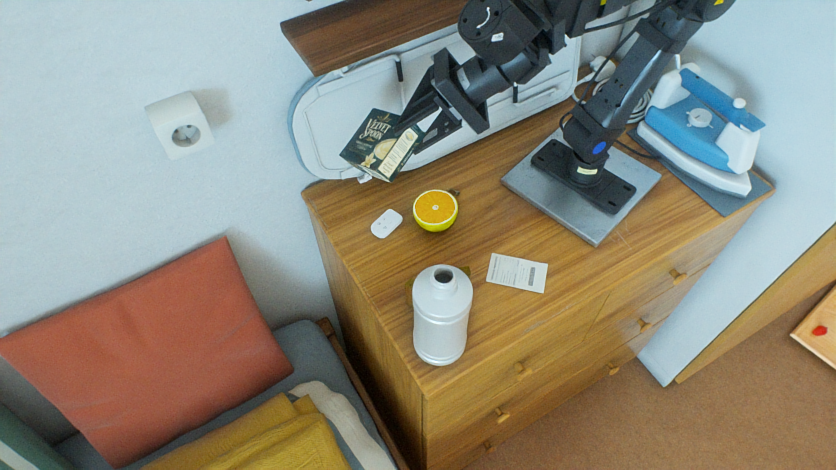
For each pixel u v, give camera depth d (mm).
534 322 905
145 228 948
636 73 855
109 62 719
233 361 1120
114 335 972
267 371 1195
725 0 774
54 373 959
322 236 1101
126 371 1004
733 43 1029
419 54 925
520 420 1455
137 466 1156
